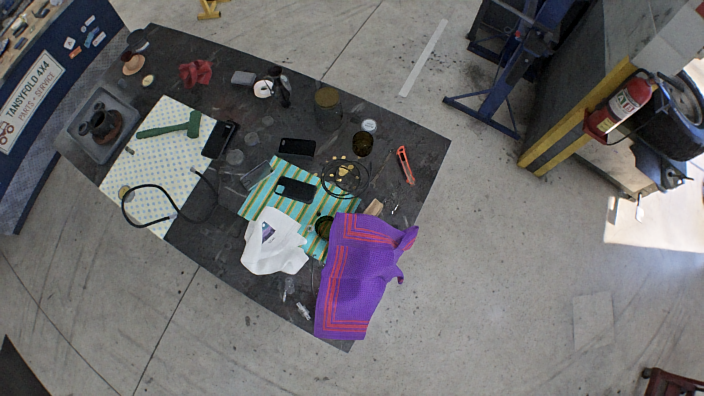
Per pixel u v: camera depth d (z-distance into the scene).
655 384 1.437
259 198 1.137
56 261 1.866
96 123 1.167
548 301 1.839
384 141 1.216
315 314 0.984
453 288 1.876
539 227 1.996
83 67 1.963
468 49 2.457
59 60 1.715
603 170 2.023
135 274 1.867
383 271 0.996
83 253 1.896
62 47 1.684
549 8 1.200
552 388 1.654
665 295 1.811
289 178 1.150
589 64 1.425
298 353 1.752
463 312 1.830
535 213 2.026
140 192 1.143
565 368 1.692
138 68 1.341
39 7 1.521
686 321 1.726
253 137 1.200
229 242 1.091
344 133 1.225
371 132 1.203
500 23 2.246
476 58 2.438
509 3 2.032
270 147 1.205
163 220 1.098
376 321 1.816
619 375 1.644
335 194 1.138
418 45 2.462
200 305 1.824
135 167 1.177
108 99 1.290
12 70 1.356
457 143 2.179
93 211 1.997
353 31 2.501
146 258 1.904
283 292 1.042
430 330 1.799
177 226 1.105
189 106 1.267
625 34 1.067
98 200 2.025
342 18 2.553
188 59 1.354
